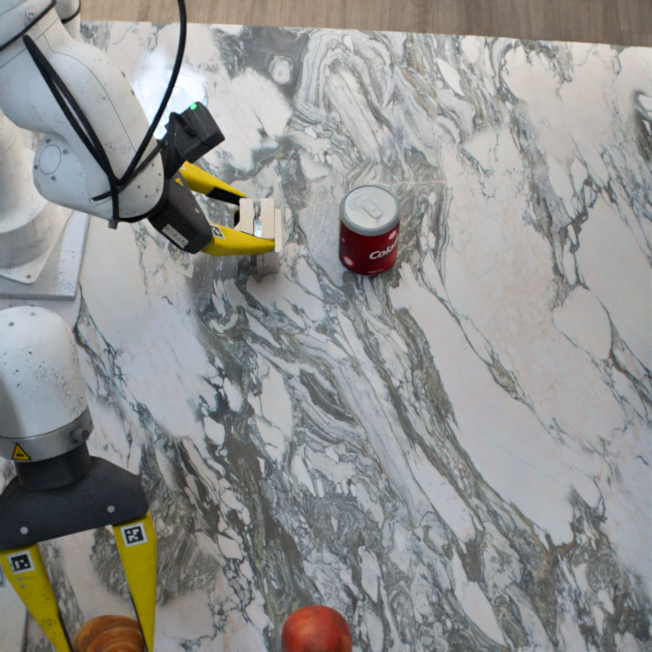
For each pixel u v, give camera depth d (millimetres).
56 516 1064
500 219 1583
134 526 1089
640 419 1453
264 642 1322
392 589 1352
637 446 1436
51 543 1370
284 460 1423
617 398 1466
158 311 1512
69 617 1331
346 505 1398
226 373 1474
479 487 1410
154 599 1118
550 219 1584
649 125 1660
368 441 1435
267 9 2836
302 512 1393
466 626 1333
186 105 1662
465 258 1554
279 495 1403
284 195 1595
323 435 1438
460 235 1570
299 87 1679
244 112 1657
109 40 1716
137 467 1416
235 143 1633
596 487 1412
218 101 1666
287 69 1694
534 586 1355
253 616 1336
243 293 1526
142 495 1078
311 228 1572
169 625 1329
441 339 1500
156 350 1487
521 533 1385
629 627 1334
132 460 1420
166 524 1384
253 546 1373
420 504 1400
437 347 1494
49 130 1168
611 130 1654
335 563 1366
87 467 1060
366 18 2827
